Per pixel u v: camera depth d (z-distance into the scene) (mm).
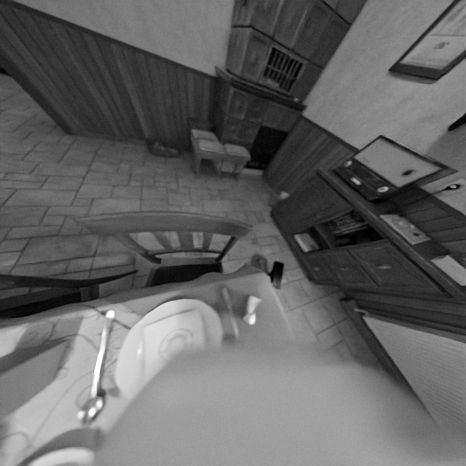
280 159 1756
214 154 1372
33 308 399
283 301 1048
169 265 588
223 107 1292
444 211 691
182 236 366
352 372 90
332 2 810
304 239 1338
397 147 662
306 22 864
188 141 1901
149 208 1233
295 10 817
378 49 821
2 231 834
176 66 1202
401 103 770
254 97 1150
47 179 1132
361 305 1122
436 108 671
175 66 1201
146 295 303
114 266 884
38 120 1551
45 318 236
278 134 1527
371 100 883
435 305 763
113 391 204
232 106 1190
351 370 91
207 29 1050
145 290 389
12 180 1046
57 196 1065
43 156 1262
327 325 1028
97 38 998
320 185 954
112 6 897
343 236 1080
